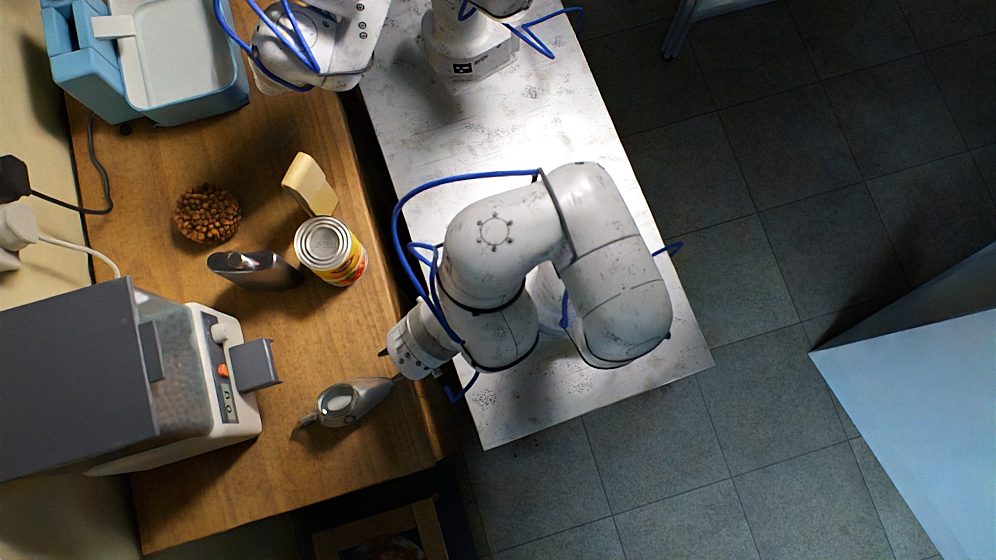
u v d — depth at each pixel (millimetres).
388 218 1450
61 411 642
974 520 1396
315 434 923
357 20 719
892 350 1357
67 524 792
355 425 926
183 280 970
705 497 1630
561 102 1108
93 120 1024
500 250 550
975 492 1343
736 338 1714
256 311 960
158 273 973
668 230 1776
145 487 908
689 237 1772
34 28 1040
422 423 927
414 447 920
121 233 986
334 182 1003
